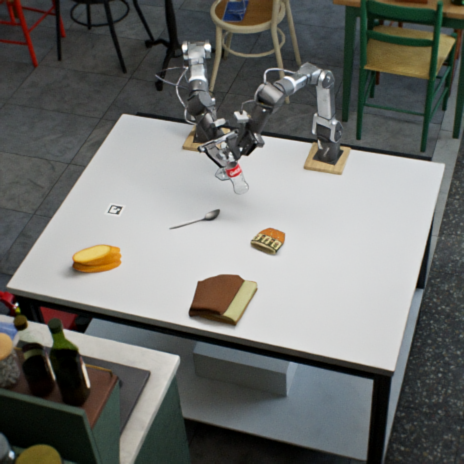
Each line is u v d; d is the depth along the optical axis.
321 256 2.892
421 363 3.608
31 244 4.225
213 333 2.697
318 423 3.153
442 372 3.571
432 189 3.096
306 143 3.315
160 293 2.813
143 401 2.459
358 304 2.737
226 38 5.434
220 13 4.764
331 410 3.189
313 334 2.662
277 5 4.513
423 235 2.937
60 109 4.995
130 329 3.509
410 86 4.978
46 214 4.371
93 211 3.106
